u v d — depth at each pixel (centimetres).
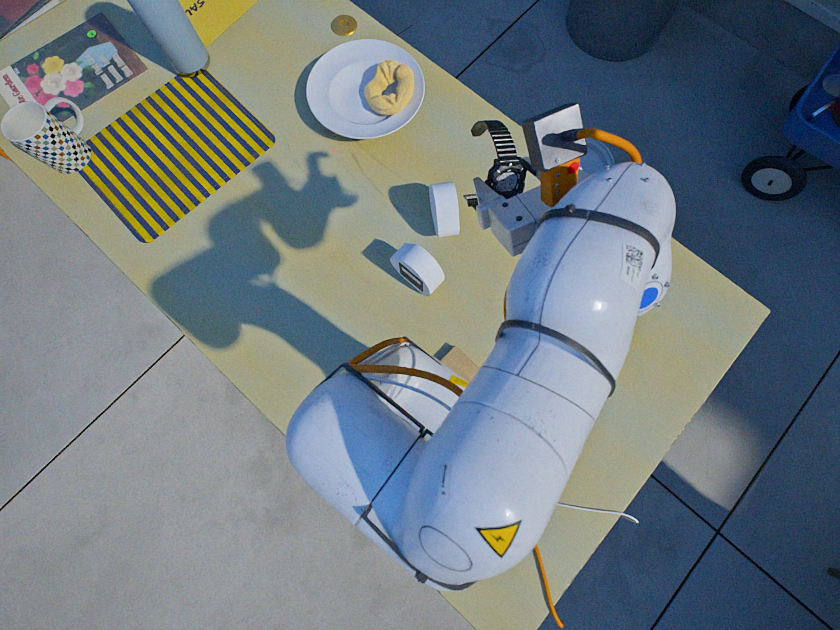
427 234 86.3
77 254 167.3
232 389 154.1
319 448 30.1
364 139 91.8
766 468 146.1
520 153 90.7
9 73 96.2
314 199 88.4
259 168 90.3
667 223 29.3
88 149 90.4
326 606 137.0
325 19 99.8
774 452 147.5
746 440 148.4
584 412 25.8
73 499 145.4
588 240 26.6
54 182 89.9
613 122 180.0
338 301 83.0
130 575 139.6
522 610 69.9
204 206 88.2
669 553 140.0
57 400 153.6
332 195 88.6
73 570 140.1
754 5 177.9
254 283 84.1
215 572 139.6
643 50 184.9
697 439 148.6
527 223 41.9
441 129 92.3
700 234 167.3
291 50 97.7
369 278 84.1
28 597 138.3
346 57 93.3
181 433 150.4
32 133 86.3
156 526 143.2
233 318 82.4
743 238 166.8
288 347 80.9
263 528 142.7
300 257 85.3
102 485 146.4
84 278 164.9
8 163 177.5
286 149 91.4
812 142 144.2
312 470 30.4
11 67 96.6
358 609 136.7
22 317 161.3
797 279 162.5
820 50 173.9
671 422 77.0
